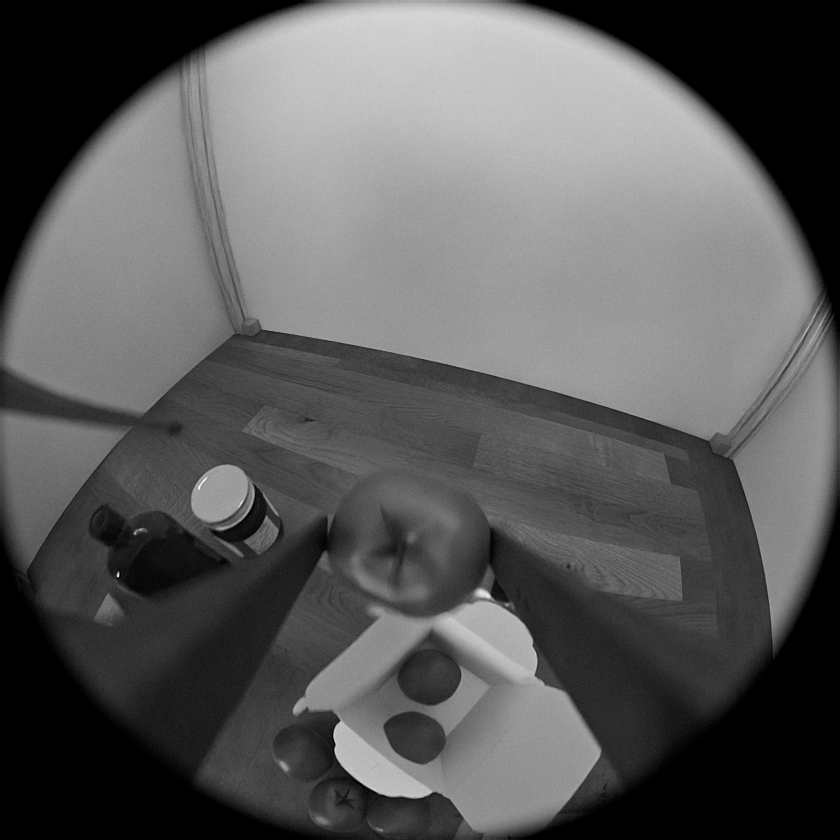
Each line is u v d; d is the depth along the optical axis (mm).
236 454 459
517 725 154
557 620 54
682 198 253
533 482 438
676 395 475
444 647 268
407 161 373
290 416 525
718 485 415
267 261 591
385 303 586
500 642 216
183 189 415
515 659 202
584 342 494
